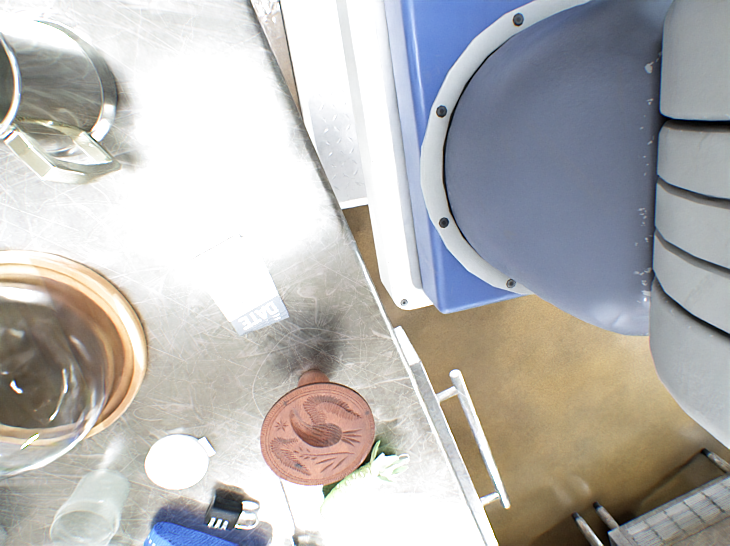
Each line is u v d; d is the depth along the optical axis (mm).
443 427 610
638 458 1788
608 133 145
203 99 368
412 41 206
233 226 403
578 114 150
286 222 411
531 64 160
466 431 1592
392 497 529
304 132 392
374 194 273
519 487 1718
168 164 378
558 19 167
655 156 137
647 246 147
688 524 1594
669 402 1728
